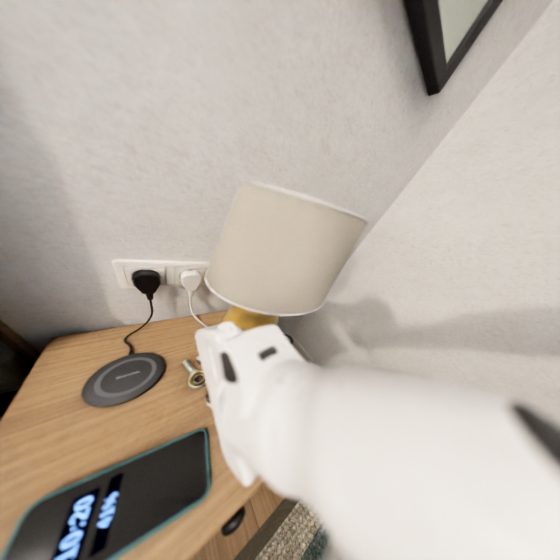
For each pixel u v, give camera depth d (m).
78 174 0.176
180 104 0.176
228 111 0.198
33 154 0.155
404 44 0.236
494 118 0.359
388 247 0.546
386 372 0.092
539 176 0.323
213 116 0.194
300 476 0.071
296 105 0.225
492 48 0.307
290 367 0.125
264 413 0.096
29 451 0.171
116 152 0.178
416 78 0.278
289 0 0.163
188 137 0.197
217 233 0.304
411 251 0.497
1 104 0.132
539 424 0.054
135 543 0.140
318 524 0.424
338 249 0.173
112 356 0.276
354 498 0.054
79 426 0.196
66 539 0.134
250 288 0.183
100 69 0.142
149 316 0.368
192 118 0.187
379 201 0.482
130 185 0.202
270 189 0.139
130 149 0.182
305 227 0.147
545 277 0.327
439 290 0.454
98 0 0.123
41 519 0.138
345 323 0.701
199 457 0.195
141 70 0.151
